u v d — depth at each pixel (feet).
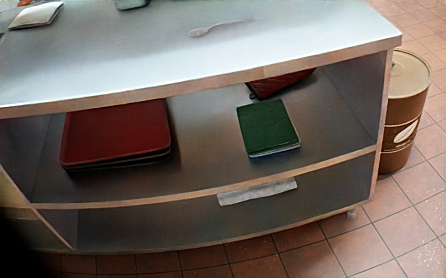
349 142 3.418
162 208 3.484
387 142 4.446
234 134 3.491
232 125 3.616
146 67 2.335
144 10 3.210
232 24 2.958
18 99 1.785
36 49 2.435
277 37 2.764
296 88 4.244
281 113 3.601
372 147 3.378
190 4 3.331
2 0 8.629
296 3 3.335
